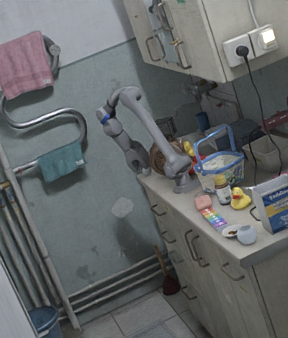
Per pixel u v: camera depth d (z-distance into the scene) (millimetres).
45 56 3560
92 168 3872
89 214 3926
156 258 4107
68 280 3977
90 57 3733
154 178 3227
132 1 3005
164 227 3316
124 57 3787
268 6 2385
